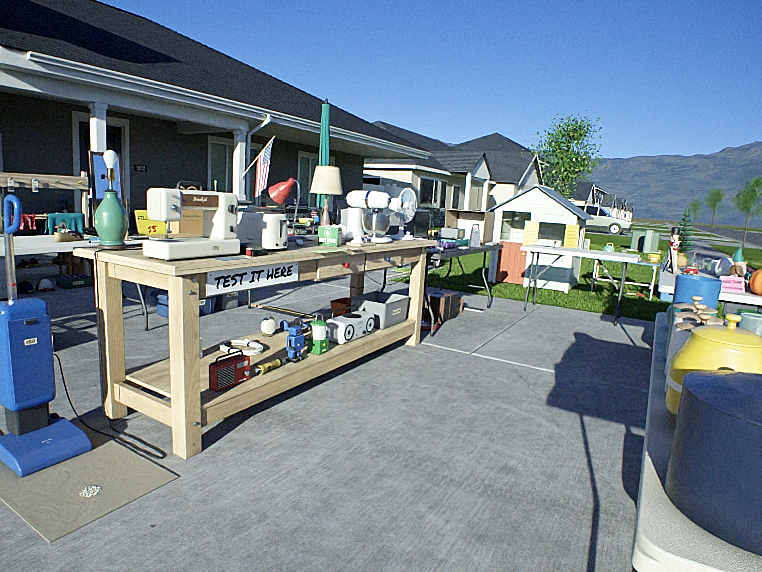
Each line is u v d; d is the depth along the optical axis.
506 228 7.954
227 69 12.945
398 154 17.114
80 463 1.956
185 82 9.116
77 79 7.124
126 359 3.221
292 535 1.642
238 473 1.993
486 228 5.318
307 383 3.022
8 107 8.382
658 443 0.874
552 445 2.393
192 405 2.055
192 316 1.992
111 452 2.061
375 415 2.629
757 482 0.568
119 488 1.814
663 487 0.728
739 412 0.587
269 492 1.878
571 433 2.534
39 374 1.975
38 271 6.179
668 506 0.678
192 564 1.472
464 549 1.621
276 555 1.541
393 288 6.501
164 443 2.185
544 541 1.677
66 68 6.910
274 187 3.266
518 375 3.391
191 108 9.277
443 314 4.720
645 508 0.673
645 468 0.784
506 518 1.800
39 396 1.988
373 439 2.360
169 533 1.602
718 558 0.570
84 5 11.796
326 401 2.771
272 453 2.170
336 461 2.139
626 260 4.895
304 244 2.932
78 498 1.730
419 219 4.292
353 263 2.967
